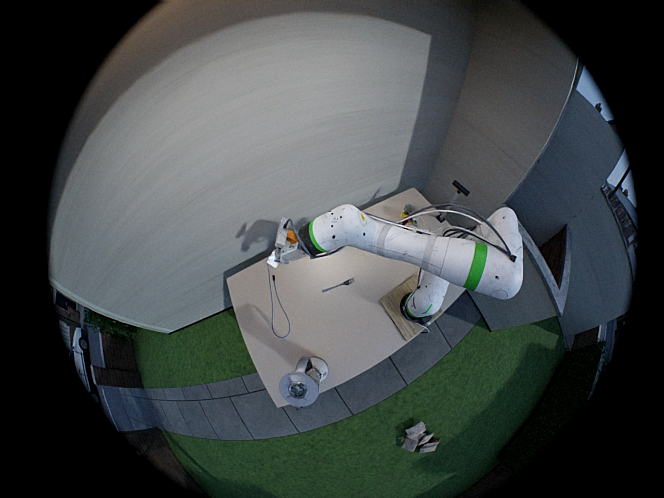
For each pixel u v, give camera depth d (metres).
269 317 0.821
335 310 0.846
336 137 0.740
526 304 0.823
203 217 0.672
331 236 0.426
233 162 0.576
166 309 0.950
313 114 0.591
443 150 1.198
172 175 0.429
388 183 1.263
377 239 0.480
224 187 0.635
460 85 0.676
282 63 0.358
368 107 0.666
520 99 0.378
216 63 0.240
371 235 0.472
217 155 0.509
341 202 1.173
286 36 0.272
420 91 0.666
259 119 0.498
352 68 0.470
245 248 1.023
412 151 1.079
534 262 0.713
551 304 0.554
